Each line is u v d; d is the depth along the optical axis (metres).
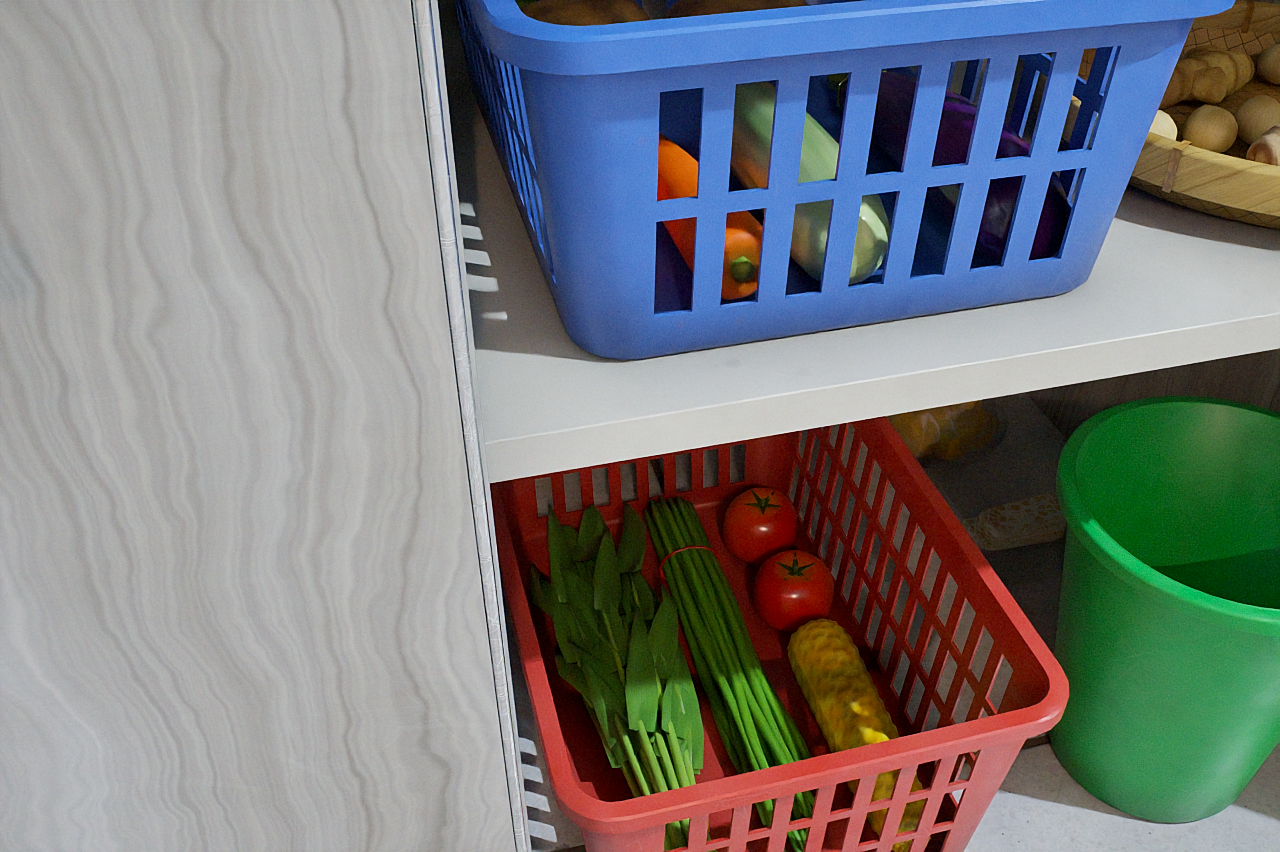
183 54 0.263
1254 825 0.763
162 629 0.355
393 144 0.288
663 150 0.531
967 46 0.391
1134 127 0.431
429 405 0.334
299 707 0.388
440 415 0.337
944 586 0.751
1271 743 0.714
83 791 0.386
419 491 0.350
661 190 0.508
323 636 0.373
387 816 0.431
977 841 0.758
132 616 0.350
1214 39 0.675
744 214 0.465
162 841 0.409
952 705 0.751
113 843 0.404
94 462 0.317
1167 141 0.516
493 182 0.567
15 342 0.292
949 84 0.587
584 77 0.365
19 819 0.386
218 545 0.343
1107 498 0.780
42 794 0.382
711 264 0.423
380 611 0.373
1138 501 0.792
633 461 0.973
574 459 0.422
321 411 0.326
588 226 0.404
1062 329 0.461
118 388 0.306
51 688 0.358
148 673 0.364
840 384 0.434
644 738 0.768
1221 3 0.395
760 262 0.430
